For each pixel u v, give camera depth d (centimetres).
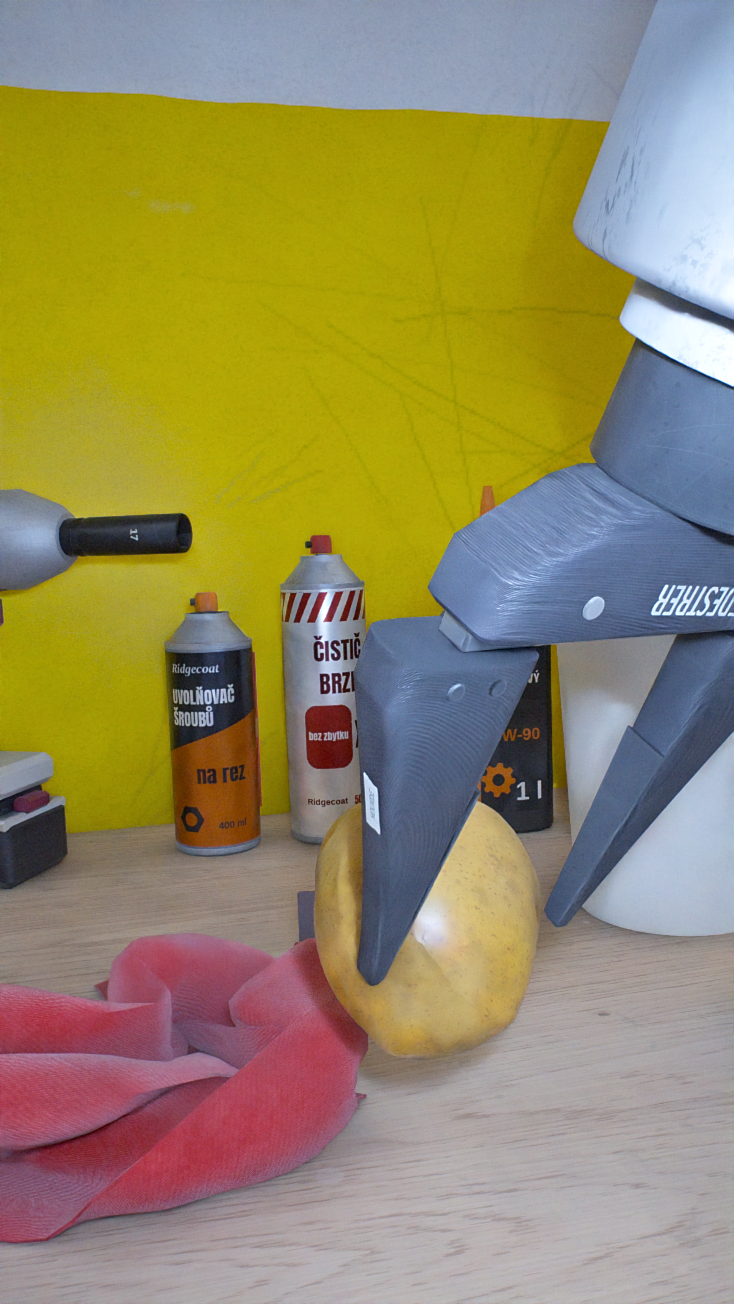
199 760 79.3
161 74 85.2
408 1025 30.8
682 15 19.4
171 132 85.8
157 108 85.4
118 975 44.9
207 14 85.6
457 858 31.4
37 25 82.8
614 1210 36.9
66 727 88.6
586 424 96.3
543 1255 34.7
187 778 79.9
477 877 31.2
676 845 60.3
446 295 92.2
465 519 94.6
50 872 77.7
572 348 95.3
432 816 25.9
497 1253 34.9
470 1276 33.8
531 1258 34.6
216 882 74.1
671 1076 45.7
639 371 23.4
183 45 85.4
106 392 86.7
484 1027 30.9
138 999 43.9
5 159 83.3
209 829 79.8
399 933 29.0
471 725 24.3
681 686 30.4
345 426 91.4
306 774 81.9
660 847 60.6
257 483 90.2
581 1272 33.8
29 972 59.5
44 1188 39.0
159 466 88.2
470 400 93.7
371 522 92.7
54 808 78.4
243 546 90.4
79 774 89.2
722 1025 50.2
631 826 32.7
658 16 20.4
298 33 87.3
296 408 90.3
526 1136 41.6
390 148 89.9
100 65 84.1
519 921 31.4
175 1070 38.9
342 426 91.3
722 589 26.1
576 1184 38.4
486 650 23.9
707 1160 39.6
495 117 91.7
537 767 82.6
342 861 32.7
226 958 48.8
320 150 88.6
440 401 93.1
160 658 89.8
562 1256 34.6
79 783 89.3
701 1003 52.6
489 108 91.5
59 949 62.7
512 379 94.3
